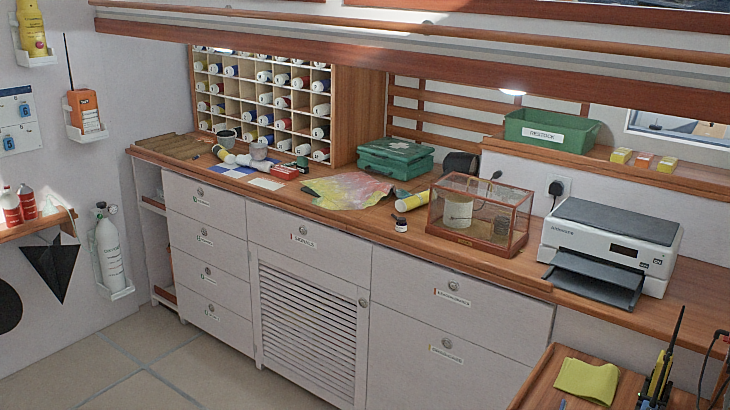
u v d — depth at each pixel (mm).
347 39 1590
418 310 1807
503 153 1994
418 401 1933
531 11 1251
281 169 2294
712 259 1674
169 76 2759
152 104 2720
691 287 1544
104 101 2467
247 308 2392
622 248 1499
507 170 2005
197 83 2745
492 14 1308
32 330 2448
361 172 2369
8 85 2119
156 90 2718
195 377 2448
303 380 2304
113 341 2664
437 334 1788
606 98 1204
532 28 1268
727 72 1063
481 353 1704
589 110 2056
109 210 2531
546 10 1231
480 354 1708
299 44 1685
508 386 1679
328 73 2410
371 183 2237
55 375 2420
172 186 2461
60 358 2529
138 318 2849
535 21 1259
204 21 1932
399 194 2144
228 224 2292
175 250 2609
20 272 2341
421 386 1902
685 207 1679
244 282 2347
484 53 1356
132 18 2184
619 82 1178
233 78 2705
